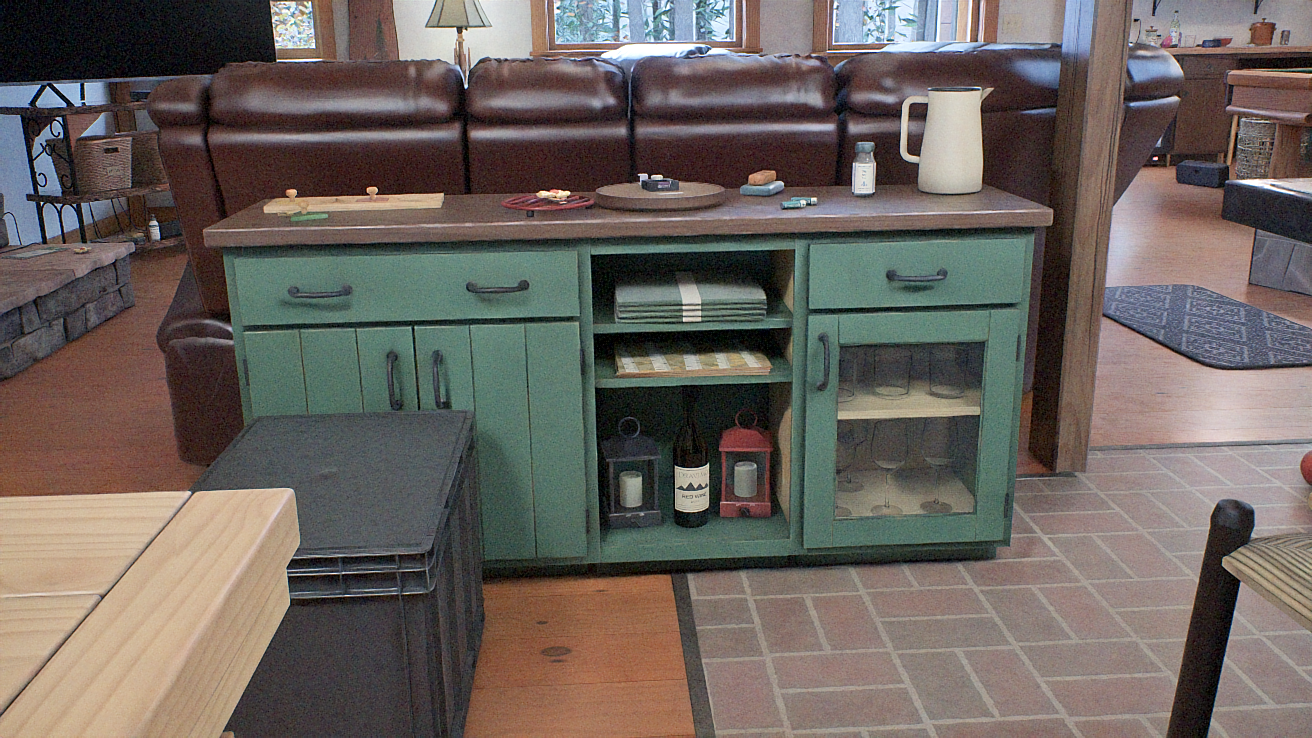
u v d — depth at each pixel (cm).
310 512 164.5
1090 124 263.3
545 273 209.3
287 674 156.9
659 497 251.5
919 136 260.4
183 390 281.5
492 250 209.5
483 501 221.2
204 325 278.3
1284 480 280.8
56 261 442.0
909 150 261.7
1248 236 607.9
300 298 207.9
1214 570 103.6
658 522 236.7
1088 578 232.1
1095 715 185.8
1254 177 829.4
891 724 184.1
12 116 561.3
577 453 219.6
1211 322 429.8
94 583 69.7
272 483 175.5
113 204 649.4
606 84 252.2
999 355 219.2
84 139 575.7
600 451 260.0
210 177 253.9
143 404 353.8
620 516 234.9
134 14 576.5
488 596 228.4
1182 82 316.1
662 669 201.1
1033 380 329.0
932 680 196.5
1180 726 108.8
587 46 700.8
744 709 188.8
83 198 544.5
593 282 248.8
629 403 257.2
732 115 254.5
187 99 248.0
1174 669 198.8
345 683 157.8
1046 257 287.7
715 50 624.5
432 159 254.8
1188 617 216.3
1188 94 898.9
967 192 229.6
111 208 671.9
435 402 210.9
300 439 194.8
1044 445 293.0
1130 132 301.6
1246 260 545.6
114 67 570.9
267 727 159.1
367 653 156.7
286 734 159.6
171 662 60.7
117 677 59.3
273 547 78.2
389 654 156.9
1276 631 210.9
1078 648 206.0
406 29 683.0
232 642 69.1
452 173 257.2
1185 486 278.0
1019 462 295.0
